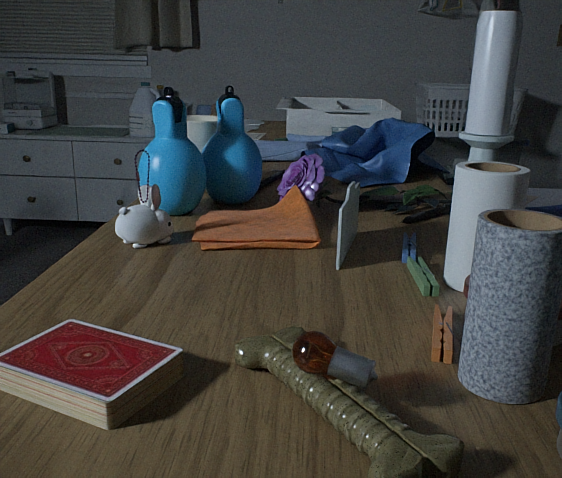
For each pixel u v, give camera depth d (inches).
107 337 14.27
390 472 9.87
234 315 17.15
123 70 125.24
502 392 13.01
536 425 12.35
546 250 11.97
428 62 121.96
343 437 11.82
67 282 19.26
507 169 19.26
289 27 121.31
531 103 123.35
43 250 111.76
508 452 11.49
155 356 13.44
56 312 17.07
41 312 17.04
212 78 125.20
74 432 11.77
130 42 123.22
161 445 11.45
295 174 27.96
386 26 120.28
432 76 122.75
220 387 13.47
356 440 11.09
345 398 11.92
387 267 21.32
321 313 17.42
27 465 10.81
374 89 124.15
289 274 20.42
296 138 46.59
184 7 119.15
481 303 12.86
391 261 21.95
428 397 13.27
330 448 11.48
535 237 11.88
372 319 17.11
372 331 16.37
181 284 19.32
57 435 11.67
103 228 25.11
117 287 18.95
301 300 18.30
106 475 10.61
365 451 11.00
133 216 22.33
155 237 22.82
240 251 22.64
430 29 120.01
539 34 119.23
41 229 124.54
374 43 121.39
